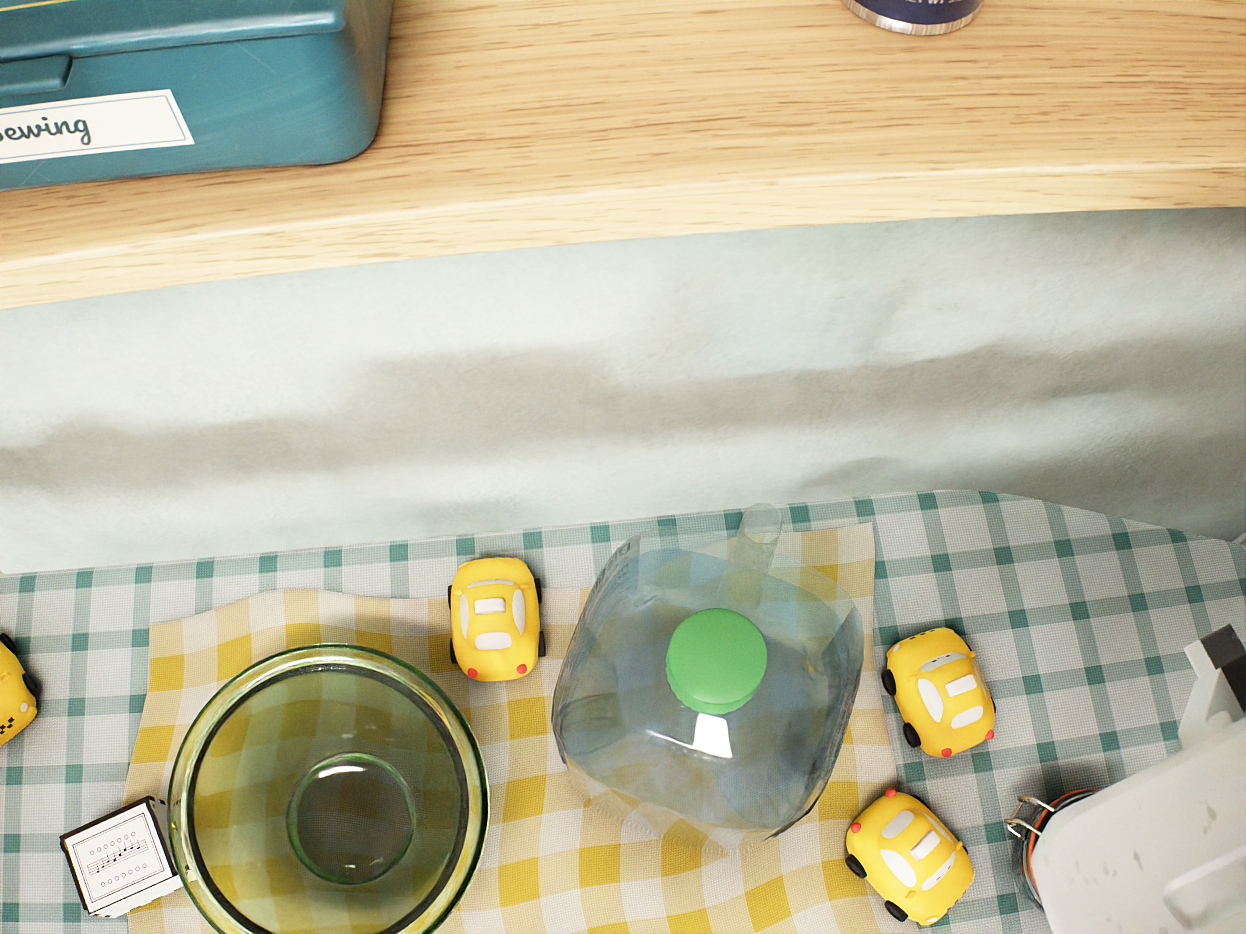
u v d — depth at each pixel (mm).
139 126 283
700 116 316
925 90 322
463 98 319
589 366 794
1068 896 230
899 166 309
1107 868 229
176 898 651
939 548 751
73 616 727
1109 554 749
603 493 1005
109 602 732
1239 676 267
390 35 330
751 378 835
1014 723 701
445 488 959
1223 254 732
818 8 336
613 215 314
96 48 252
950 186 315
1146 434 1015
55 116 276
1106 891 224
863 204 320
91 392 746
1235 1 345
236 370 744
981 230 684
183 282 318
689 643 465
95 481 874
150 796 638
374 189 305
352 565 745
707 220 321
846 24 333
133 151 293
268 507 957
